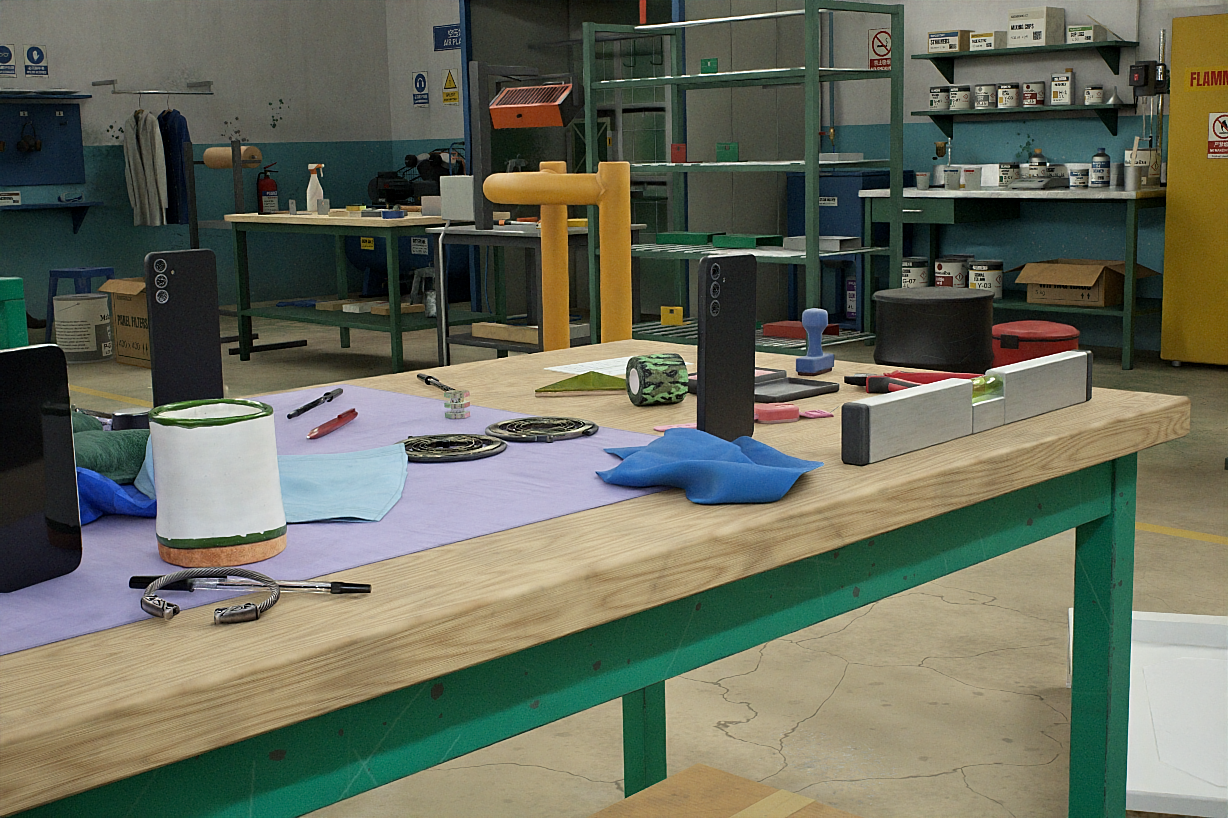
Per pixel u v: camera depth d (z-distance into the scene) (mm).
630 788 2096
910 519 1191
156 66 10894
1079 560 1550
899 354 4911
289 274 11837
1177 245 7199
